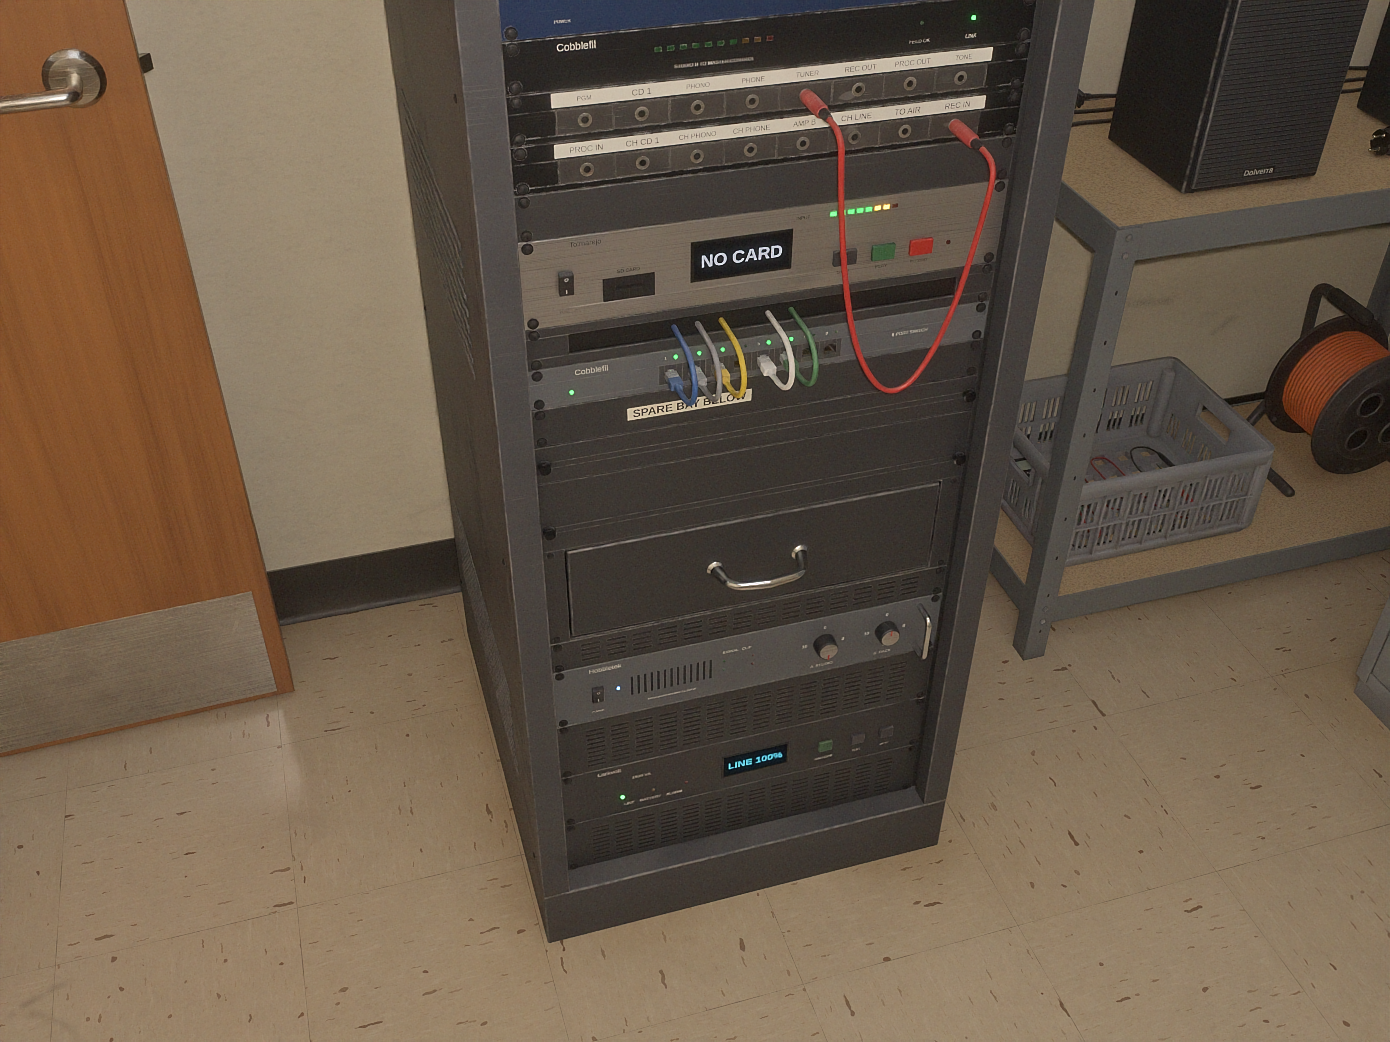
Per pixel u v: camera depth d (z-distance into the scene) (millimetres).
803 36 1176
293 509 2157
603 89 1150
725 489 1457
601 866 1777
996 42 1234
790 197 1267
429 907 1843
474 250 1199
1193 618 2303
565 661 1541
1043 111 1254
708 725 1679
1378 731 2105
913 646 1693
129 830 1940
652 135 1188
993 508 1550
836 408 1436
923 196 1309
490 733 2089
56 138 1543
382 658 2215
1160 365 2400
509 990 1745
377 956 1783
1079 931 1820
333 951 1788
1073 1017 1721
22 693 1975
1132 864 1906
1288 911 1847
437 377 1881
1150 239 1775
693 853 1794
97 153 1567
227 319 1933
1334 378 2279
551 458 1366
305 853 1911
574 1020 1713
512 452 1309
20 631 1913
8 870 1885
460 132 1144
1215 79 1720
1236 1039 1699
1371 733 2101
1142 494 2165
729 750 1720
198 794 1992
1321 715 2130
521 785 1751
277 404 2037
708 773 1735
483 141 1115
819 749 1766
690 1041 1692
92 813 1964
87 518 1842
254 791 1997
